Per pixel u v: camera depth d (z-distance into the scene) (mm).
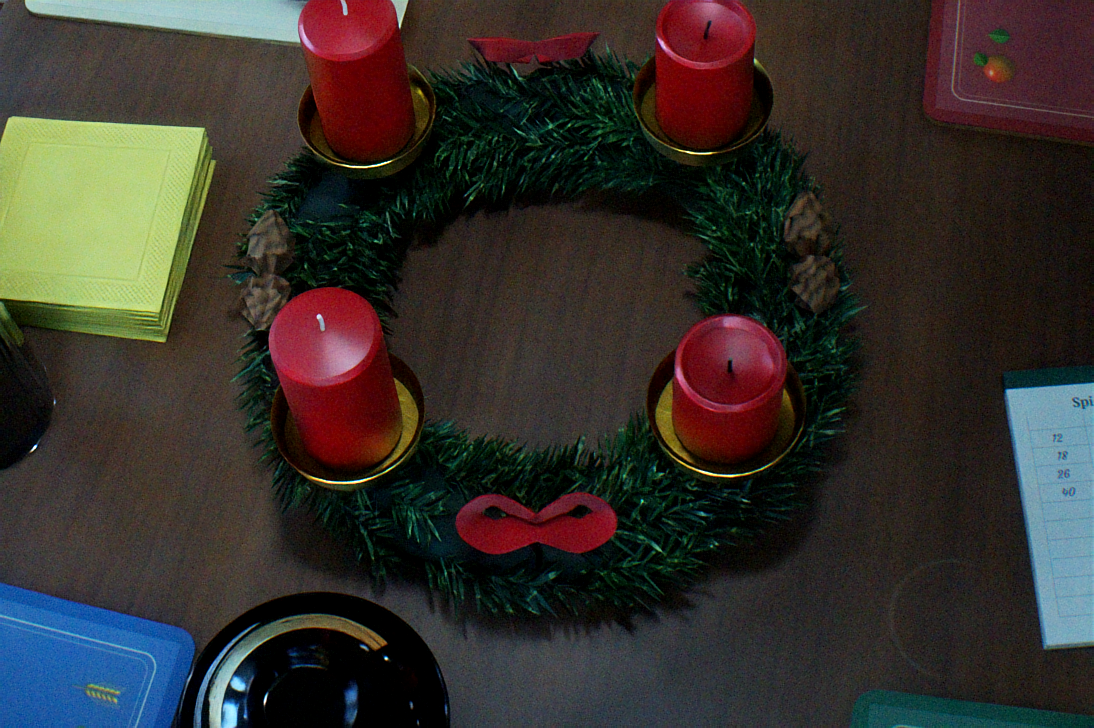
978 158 943
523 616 826
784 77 1003
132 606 864
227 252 994
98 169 1010
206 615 855
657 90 884
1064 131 937
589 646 810
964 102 962
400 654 755
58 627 858
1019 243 904
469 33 1065
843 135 970
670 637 805
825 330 835
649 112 912
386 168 911
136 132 1022
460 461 824
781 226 869
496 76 974
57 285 963
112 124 1029
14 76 1107
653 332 913
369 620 771
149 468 914
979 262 901
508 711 796
